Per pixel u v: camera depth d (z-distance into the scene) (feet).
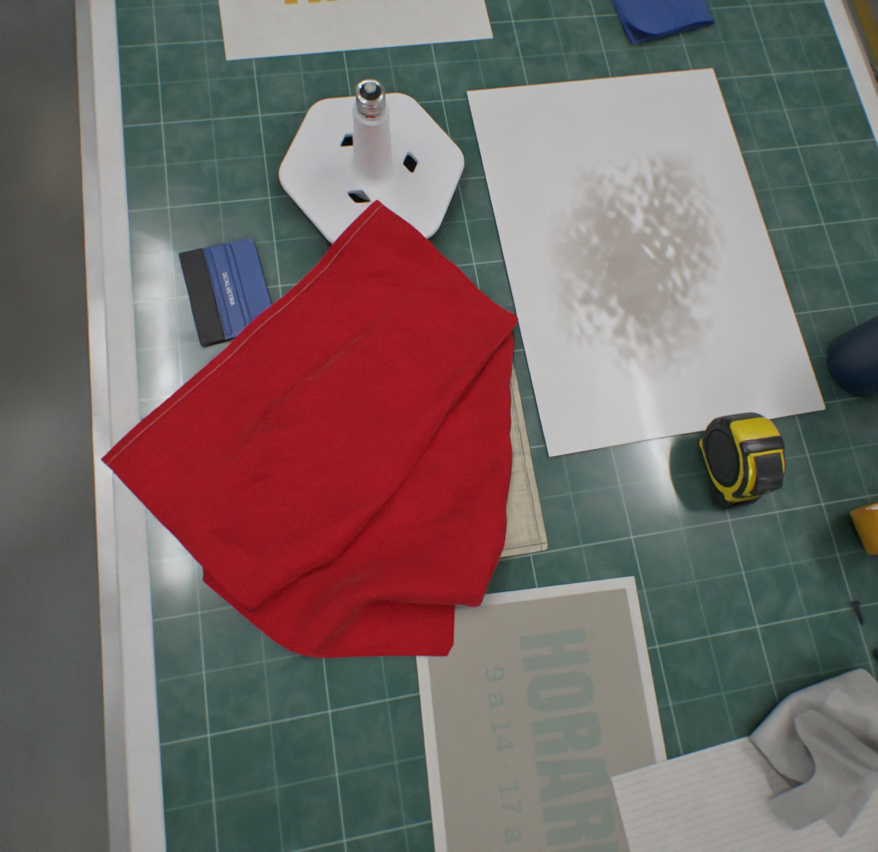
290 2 2.414
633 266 2.260
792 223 2.375
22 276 5.035
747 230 2.340
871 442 2.187
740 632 1.991
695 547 2.044
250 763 1.782
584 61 2.472
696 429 2.133
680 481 2.093
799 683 1.969
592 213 2.297
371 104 1.849
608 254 2.262
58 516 4.623
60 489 4.670
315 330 2.098
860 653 2.008
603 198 2.319
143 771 1.767
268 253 2.160
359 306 2.135
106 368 2.083
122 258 2.125
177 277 2.111
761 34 2.582
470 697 1.872
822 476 2.141
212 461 1.952
